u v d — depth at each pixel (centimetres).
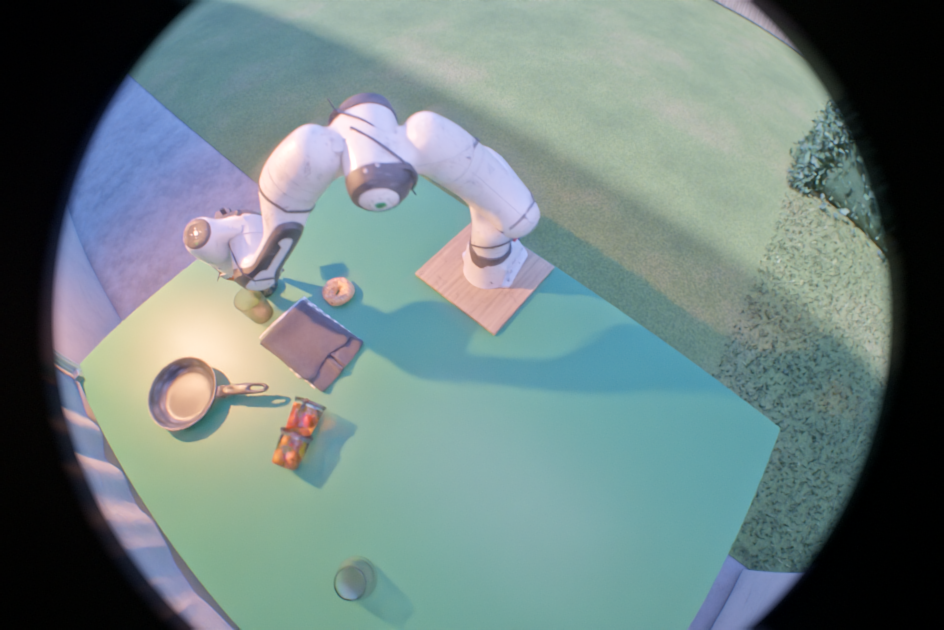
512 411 96.7
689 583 79.2
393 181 58.2
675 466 92.2
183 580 71.4
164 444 86.5
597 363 104.2
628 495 88.5
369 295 109.9
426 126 59.0
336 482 86.3
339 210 124.1
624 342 107.7
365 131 57.7
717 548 83.0
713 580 79.4
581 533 84.1
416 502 85.5
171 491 81.5
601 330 109.1
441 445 91.8
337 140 58.9
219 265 81.0
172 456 85.4
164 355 97.3
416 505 85.2
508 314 108.4
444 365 101.3
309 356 97.7
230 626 69.1
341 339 100.7
